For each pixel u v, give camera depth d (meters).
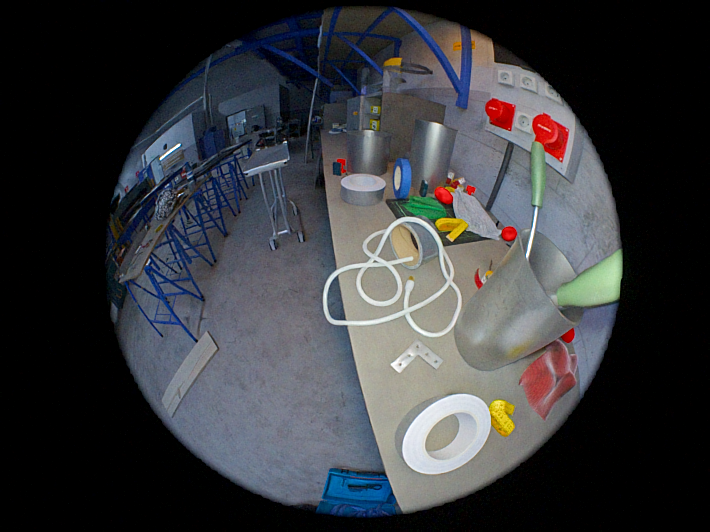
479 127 0.465
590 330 0.129
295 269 1.546
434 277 0.348
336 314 1.295
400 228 0.357
